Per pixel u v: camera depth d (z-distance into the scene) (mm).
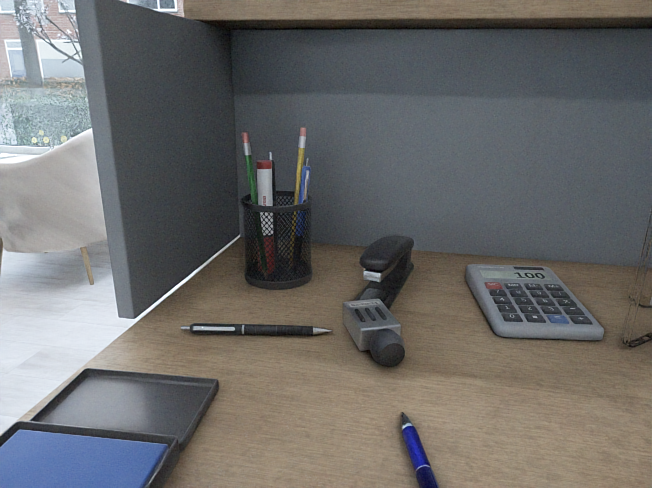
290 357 415
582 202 627
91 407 344
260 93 662
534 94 598
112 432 303
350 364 407
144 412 340
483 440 322
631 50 565
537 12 501
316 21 555
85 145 2255
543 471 297
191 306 506
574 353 428
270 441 319
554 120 603
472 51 597
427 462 289
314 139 668
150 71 468
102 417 334
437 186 656
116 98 420
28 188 2162
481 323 479
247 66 654
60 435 301
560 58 581
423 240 683
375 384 380
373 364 407
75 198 2267
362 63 625
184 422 330
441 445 317
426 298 533
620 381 389
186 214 562
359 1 529
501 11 507
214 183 632
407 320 483
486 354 425
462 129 627
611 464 304
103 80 403
